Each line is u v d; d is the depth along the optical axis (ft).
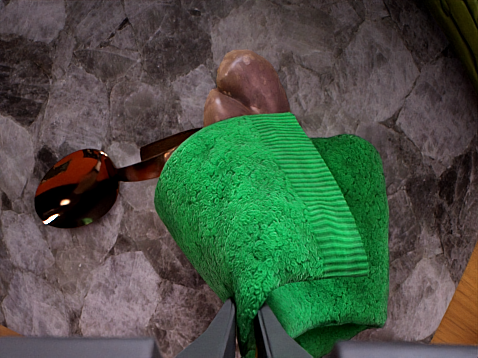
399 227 0.712
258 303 0.422
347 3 0.540
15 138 0.768
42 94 0.716
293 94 0.645
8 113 0.742
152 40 0.641
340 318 0.702
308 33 0.585
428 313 0.778
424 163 0.641
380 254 0.663
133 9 0.615
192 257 0.530
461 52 0.460
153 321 0.922
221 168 0.478
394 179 0.672
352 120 0.642
